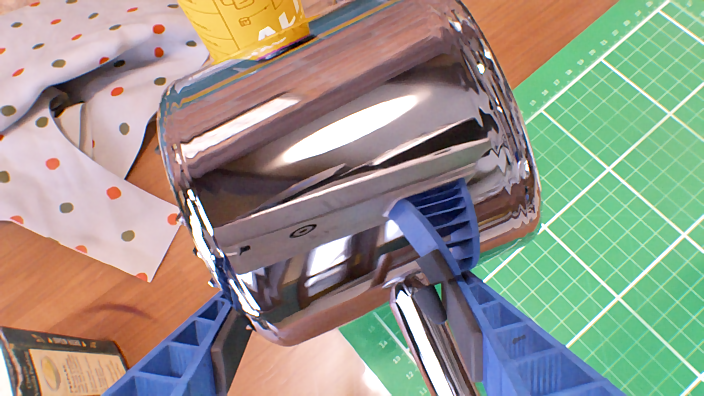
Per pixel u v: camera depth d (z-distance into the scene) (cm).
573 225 27.7
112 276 29.8
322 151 7.9
